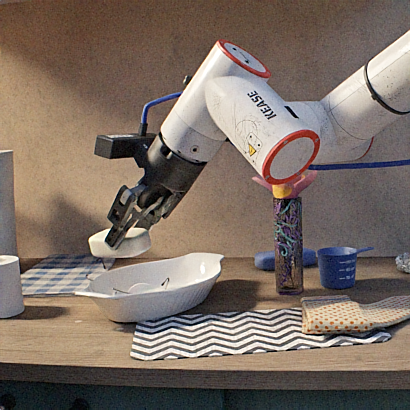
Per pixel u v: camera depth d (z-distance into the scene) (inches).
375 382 27.90
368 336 31.69
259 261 44.61
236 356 29.15
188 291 34.37
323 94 47.07
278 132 28.77
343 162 48.09
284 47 46.33
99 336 31.33
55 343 30.12
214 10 45.65
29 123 46.95
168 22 45.74
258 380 27.80
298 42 46.27
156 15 45.60
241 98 29.75
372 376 27.84
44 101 46.64
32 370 27.60
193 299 35.43
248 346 30.24
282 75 46.73
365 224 49.04
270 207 48.66
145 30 45.81
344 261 39.78
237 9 45.68
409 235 49.26
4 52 45.75
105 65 46.24
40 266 44.77
